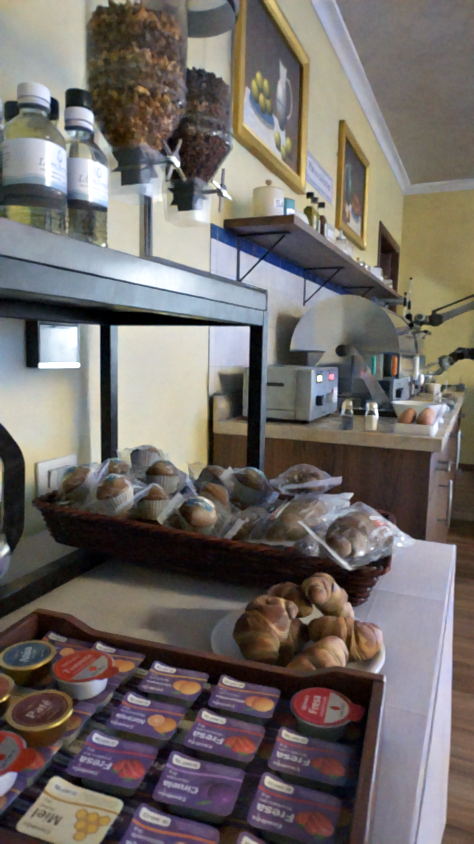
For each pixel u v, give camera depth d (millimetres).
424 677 615
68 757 447
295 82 2319
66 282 545
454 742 1609
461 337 5305
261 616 595
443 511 2512
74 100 706
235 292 924
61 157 582
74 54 1125
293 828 367
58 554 957
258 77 1963
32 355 1053
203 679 531
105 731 480
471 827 1320
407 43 2898
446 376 5392
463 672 1967
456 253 5250
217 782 405
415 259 5398
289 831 365
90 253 581
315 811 381
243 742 447
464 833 1303
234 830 384
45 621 612
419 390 3078
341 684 513
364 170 3648
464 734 1644
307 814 379
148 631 702
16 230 488
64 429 1172
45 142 561
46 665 525
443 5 2577
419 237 5364
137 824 367
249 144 1879
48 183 568
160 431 1529
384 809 436
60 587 825
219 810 380
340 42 2851
